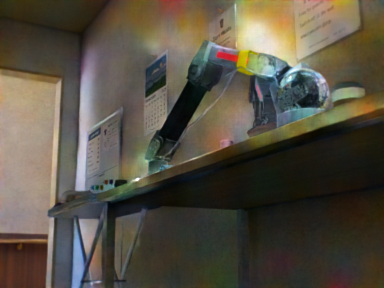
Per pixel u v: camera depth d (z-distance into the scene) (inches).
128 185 61.41
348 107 32.06
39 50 165.90
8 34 162.13
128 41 135.22
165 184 55.72
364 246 61.01
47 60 166.52
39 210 207.72
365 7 64.64
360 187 58.90
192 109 63.23
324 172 49.60
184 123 63.84
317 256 67.58
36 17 162.77
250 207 77.47
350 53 66.10
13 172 205.77
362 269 60.92
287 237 73.09
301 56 74.00
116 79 140.19
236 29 90.05
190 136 100.80
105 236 68.46
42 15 161.51
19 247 200.41
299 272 70.23
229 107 89.67
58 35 169.92
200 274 92.42
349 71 65.94
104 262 67.83
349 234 63.21
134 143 124.80
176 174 51.06
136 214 119.53
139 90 125.42
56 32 169.79
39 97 216.52
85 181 152.85
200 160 47.25
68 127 165.58
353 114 31.64
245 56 56.71
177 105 63.25
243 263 77.44
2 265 197.14
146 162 117.60
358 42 65.09
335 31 68.50
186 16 107.51
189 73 61.69
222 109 91.59
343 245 63.87
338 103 41.17
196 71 60.91
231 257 84.58
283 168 47.53
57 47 168.96
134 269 117.41
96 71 156.03
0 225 199.69
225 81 91.66
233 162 44.76
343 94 40.97
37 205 207.73
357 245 61.95
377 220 59.75
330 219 66.23
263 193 63.19
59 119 164.27
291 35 76.86
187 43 105.89
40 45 166.37
